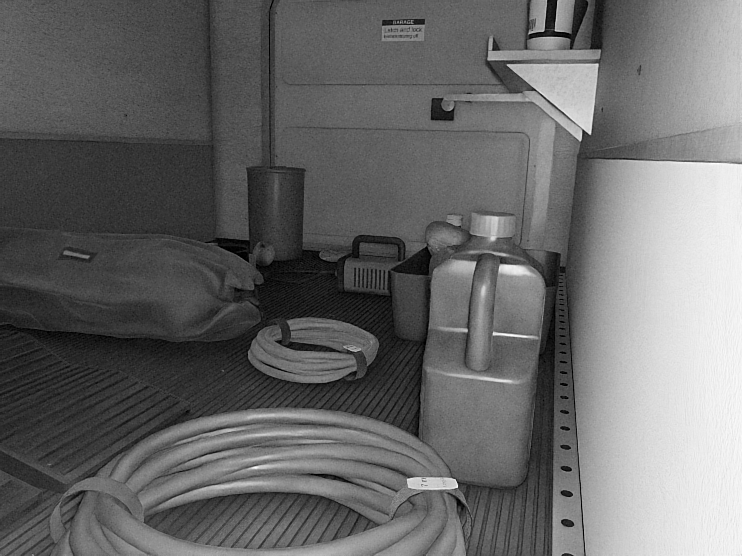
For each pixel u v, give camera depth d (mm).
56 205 1391
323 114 1880
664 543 228
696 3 283
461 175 1790
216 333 1005
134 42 1592
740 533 151
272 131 1941
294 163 1939
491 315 566
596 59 1055
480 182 1778
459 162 1784
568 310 1265
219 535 512
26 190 1308
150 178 1704
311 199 1947
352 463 553
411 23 1743
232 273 920
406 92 1790
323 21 1817
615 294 464
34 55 1298
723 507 165
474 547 508
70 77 1398
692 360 214
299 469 562
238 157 1982
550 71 1124
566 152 1679
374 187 1876
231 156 1989
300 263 1739
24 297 979
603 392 478
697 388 204
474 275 573
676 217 266
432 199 1830
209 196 2005
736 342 168
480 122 1745
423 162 1815
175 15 1746
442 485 470
